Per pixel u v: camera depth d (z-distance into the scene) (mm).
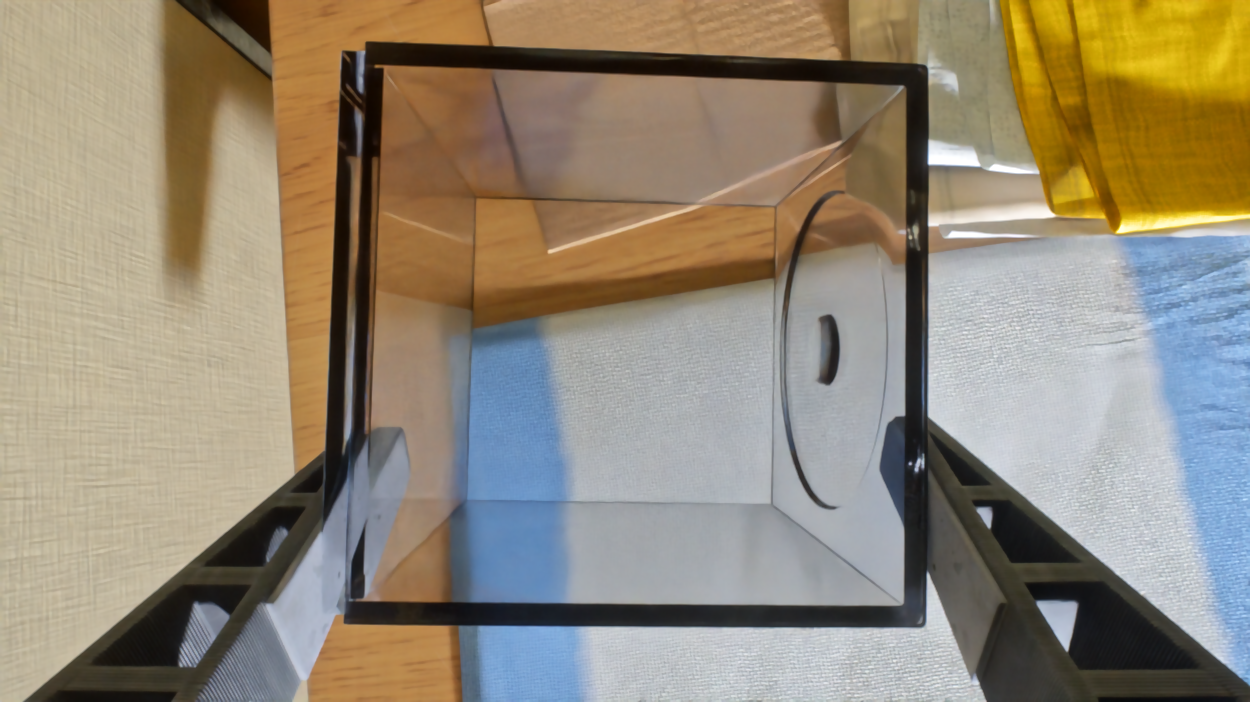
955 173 229
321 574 88
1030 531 83
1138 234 221
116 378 290
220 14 398
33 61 273
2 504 235
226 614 82
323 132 274
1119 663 73
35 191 266
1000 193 224
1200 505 212
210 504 333
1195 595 208
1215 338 218
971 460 94
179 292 334
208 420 340
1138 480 216
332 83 277
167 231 333
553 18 265
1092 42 221
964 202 223
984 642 76
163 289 324
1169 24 219
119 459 285
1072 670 64
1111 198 210
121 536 280
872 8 245
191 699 65
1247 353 217
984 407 225
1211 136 213
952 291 233
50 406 258
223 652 70
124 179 311
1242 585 207
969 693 213
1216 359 217
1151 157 213
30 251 260
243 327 379
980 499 87
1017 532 86
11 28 266
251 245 397
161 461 307
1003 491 88
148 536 293
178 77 357
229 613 82
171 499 309
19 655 232
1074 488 218
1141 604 71
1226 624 206
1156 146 214
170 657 79
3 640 228
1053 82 221
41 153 271
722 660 223
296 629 82
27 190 262
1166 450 216
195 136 363
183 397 326
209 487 334
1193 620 208
